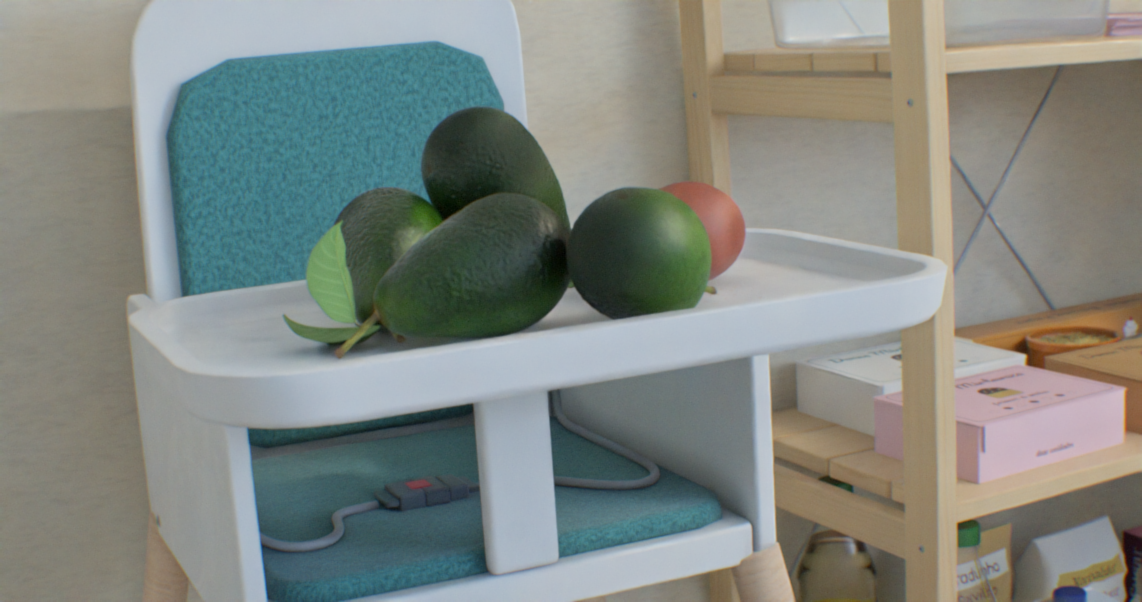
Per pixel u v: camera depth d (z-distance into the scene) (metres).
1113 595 1.651
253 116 1.163
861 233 1.602
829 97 1.279
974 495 1.249
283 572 0.938
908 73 1.183
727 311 0.790
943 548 1.231
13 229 1.241
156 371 0.820
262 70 1.161
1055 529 1.777
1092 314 1.658
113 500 1.304
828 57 1.302
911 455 1.244
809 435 1.462
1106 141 1.737
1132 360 1.441
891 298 0.829
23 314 1.253
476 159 0.880
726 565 1.011
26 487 1.270
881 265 0.926
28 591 1.281
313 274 0.796
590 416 1.237
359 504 1.047
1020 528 1.752
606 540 0.986
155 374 0.828
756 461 1.010
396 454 1.184
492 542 0.947
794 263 1.002
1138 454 1.320
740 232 0.939
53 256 1.258
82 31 1.245
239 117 1.159
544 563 0.962
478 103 1.230
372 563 0.945
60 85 1.243
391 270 0.815
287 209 1.183
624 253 0.780
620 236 0.781
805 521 1.617
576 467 1.119
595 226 0.789
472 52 1.235
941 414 1.212
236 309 0.945
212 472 0.922
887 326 0.834
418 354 0.731
